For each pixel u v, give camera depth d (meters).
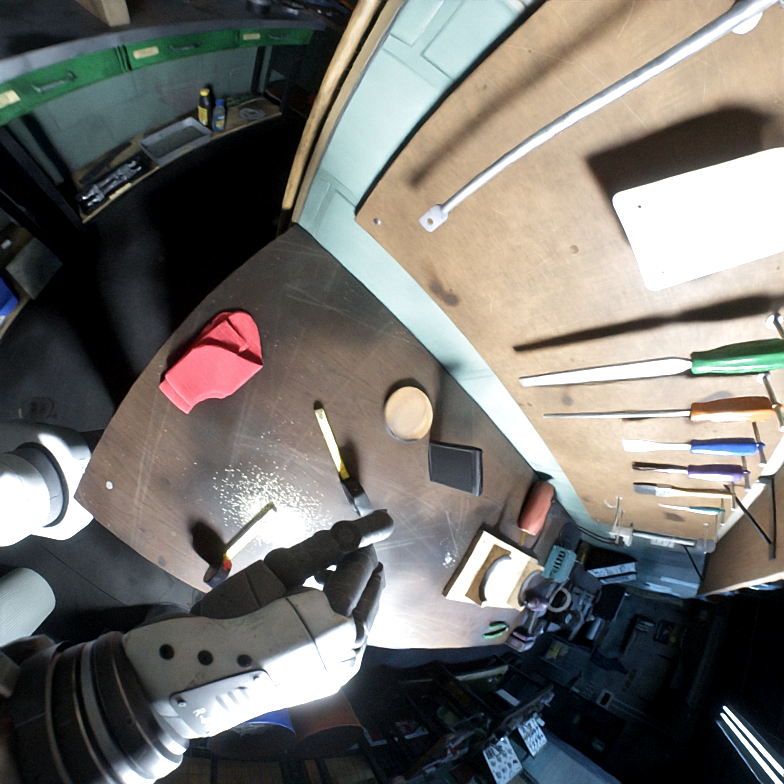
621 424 0.317
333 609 0.080
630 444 0.276
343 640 0.074
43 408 0.434
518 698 2.489
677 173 0.073
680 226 0.082
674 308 0.152
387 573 0.420
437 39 0.080
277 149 1.092
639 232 0.108
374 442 0.428
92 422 0.608
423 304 0.403
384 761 0.533
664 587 1.196
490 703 1.445
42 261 0.315
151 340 0.800
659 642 1.615
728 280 0.092
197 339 0.285
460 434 0.531
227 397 0.310
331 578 0.098
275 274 0.352
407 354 0.473
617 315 0.205
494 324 0.330
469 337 0.381
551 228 0.183
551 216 0.173
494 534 0.583
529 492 0.672
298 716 0.534
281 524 0.334
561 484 0.669
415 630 0.441
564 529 0.829
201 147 0.710
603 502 0.561
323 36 0.480
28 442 0.137
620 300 0.191
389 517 0.128
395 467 0.446
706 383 0.167
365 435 0.420
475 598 0.475
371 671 1.194
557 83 0.074
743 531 0.195
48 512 0.132
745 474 0.139
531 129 0.117
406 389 0.455
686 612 1.608
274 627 0.063
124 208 0.625
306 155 0.282
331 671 0.066
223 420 0.305
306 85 0.781
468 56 0.088
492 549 0.548
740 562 0.168
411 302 0.414
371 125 0.181
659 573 0.915
